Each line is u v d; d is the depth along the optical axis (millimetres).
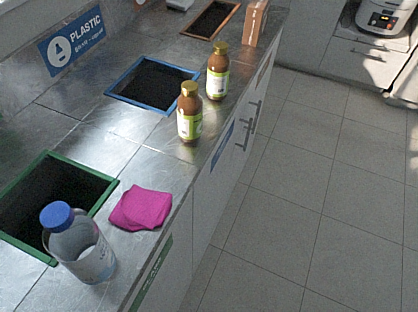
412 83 1883
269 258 1415
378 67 2018
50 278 493
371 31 1902
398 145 1885
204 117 737
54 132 692
